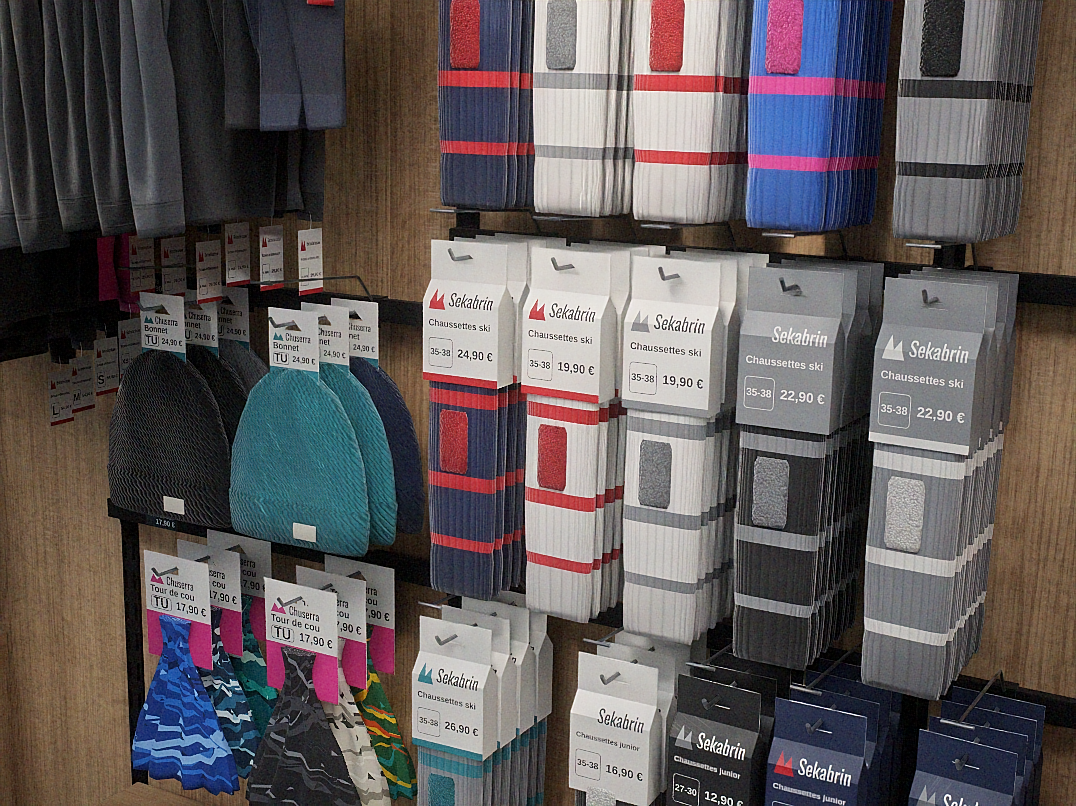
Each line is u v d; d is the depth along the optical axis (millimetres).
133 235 2019
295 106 1601
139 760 2062
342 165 1996
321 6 1612
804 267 1518
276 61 1566
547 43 1549
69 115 1628
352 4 1943
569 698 1965
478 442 1682
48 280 1940
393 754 1999
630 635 1753
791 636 1533
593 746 1673
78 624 2421
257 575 2083
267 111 1564
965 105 1351
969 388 1389
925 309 1417
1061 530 1606
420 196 1943
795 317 1481
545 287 1621
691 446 1550
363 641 1923
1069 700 1591
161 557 1992
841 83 1422
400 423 1896
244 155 1732
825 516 1514
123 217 1616
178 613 1996
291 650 1894
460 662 1766
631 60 1577
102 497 2340
